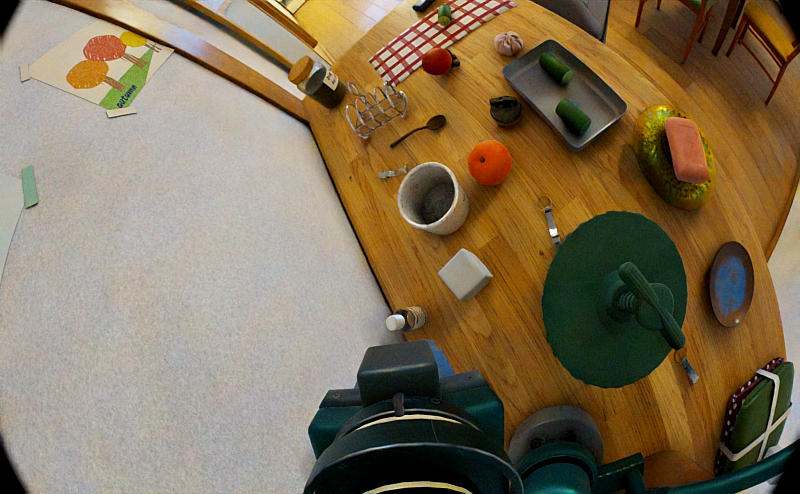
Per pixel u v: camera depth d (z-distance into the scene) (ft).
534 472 0.644
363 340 1.157
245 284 0.813
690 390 0.545
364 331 1.204
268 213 1.132
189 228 0.714
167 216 0.648
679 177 0.622
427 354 0.323
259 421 0.554
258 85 1.741
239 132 1.265
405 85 1.683
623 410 0.748
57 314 0.193
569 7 1.379
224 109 1.242
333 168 1.914
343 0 7.801
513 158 1.238
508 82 1.242
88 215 0.362
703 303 0.601
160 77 0.832
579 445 0.652
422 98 1.589
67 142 0.298
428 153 1.505
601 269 0.678
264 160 1.338
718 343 0.495
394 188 1.593
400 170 1.580
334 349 0.980
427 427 0.190
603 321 0.646
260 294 0.845
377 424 0.202
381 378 0.287
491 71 1.356
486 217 1.277
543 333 1.048
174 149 0.787
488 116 1.337
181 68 1.021
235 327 0.684
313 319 0.991
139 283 0.466
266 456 0.494
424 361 0.299
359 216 1.704
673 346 0.331
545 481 0.554
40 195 0.190
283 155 1.551
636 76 0.864
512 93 1.274
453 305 1.300
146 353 0.395
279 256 1.041
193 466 0.322
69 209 0.297
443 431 0.185
